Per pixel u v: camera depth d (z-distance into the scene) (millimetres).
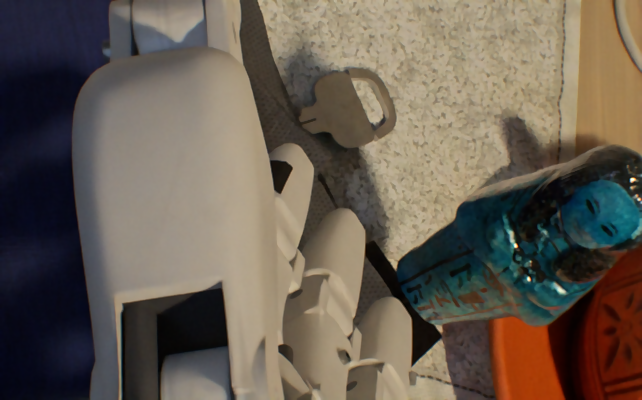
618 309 413
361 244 290
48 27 348
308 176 279
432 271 375
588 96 498
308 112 420
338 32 439
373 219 424
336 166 423
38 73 342
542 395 423
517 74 476
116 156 140
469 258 360
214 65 146
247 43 416
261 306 137
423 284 381
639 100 512
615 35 515
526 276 347
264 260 142
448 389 421
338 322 260
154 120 141
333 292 265
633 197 318
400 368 274
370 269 392
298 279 247
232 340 132
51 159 337
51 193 335
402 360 278
